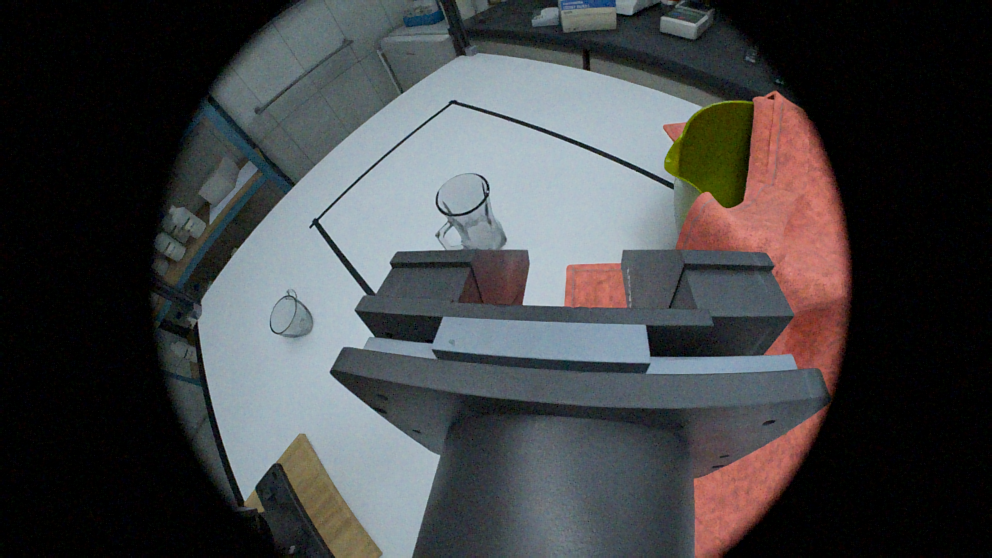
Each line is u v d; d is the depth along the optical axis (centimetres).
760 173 24.9
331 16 90.7
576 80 55.9
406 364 5.3
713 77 43.1
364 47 111.5
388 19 109.4
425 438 8.4
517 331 5.4
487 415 5.3
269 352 42.5
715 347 5.9
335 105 120.5
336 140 132.0
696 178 32.1
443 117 59.7
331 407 35.6
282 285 48.8
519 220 41.8
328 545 25.7
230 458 35.0
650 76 55.4
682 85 51.3
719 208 18.8
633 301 12.0
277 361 41.3
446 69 72.9
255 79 85.3
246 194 85.1
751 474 20.9
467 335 5.6
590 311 5.4
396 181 52.9
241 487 32.3
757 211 20.4
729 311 5.1
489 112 56.4
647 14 60.4
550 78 58.3
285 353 41.5
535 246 39.2
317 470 30.6
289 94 100.8
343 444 32.9
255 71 83.2
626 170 41.6
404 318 6.4
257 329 45.7
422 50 97.7
